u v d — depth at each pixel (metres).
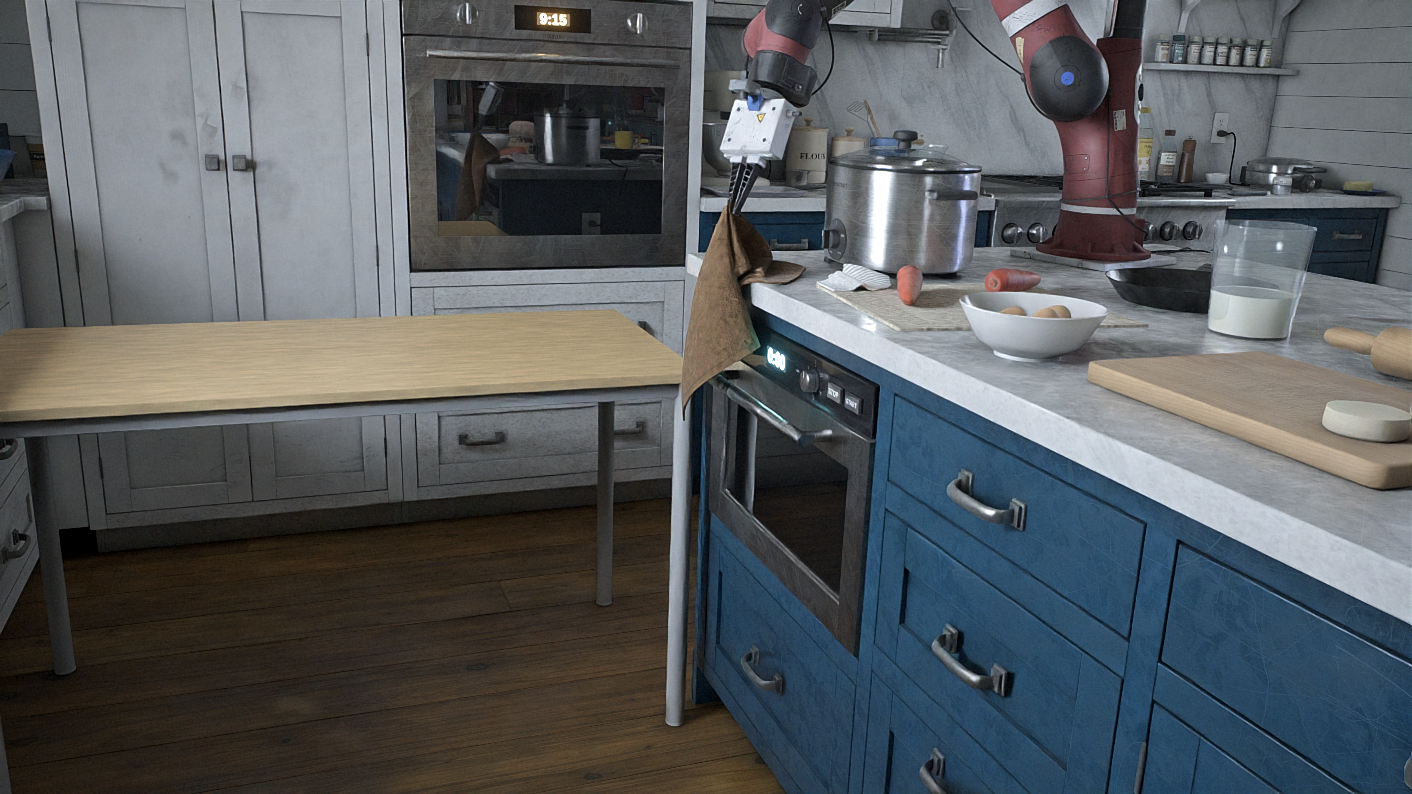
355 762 2.047
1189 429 1.049
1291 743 0.883
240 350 2.045
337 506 3.004
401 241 2.881
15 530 2.408
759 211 3.174
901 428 1.424
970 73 3.990
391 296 2.908
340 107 2.755
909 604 1.448
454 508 3.192
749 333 1.774
